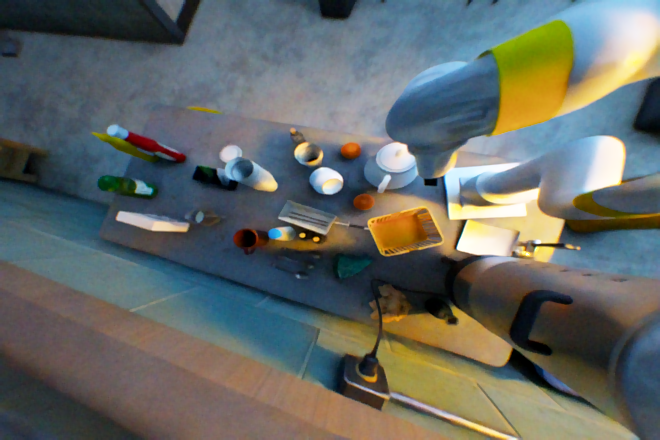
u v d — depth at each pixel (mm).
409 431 277
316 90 1479
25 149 1751
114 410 304
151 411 293
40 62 1995
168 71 1721
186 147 750
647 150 1119
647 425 152
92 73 1866
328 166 652
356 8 1477
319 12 1525
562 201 285
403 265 591
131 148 670
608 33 113
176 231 688
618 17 111
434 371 472
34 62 2010
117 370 308
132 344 309
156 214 723
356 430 260
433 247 581
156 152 651
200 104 1640
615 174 280
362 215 622
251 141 706
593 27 115
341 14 1451
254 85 1569
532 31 131
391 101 1380
